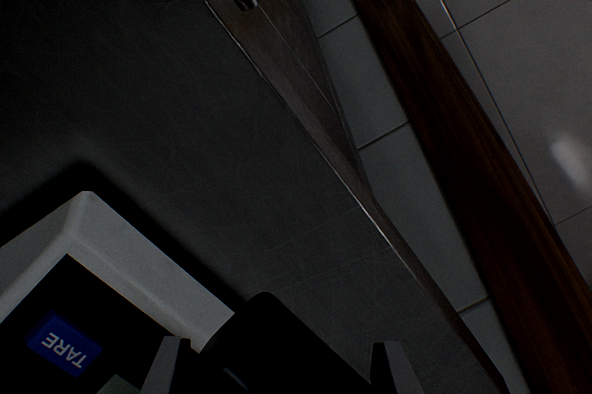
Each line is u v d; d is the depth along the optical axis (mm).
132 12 236
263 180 290
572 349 523
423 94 789
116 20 237
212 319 309
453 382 402
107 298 270
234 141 276
